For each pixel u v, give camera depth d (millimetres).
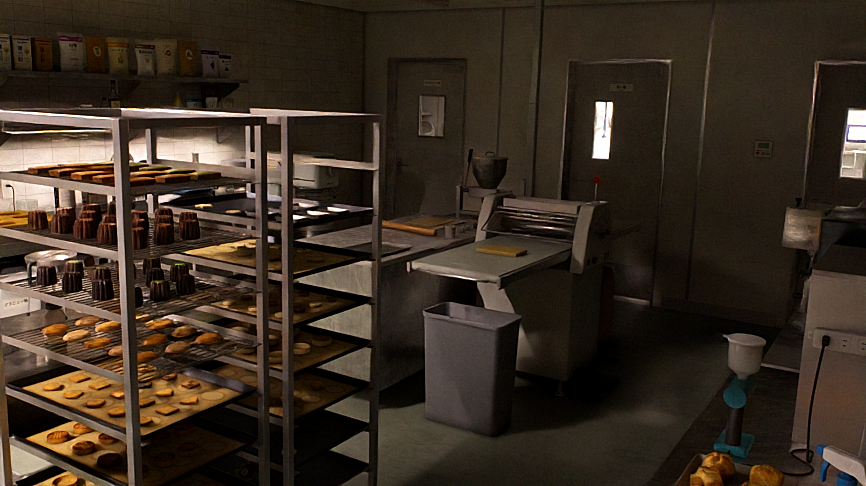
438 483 3532
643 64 6447
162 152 5949
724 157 6157
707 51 6114
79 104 5322
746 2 5914
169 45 5718
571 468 3712
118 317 1896
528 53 6921
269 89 6821
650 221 6672
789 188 5936
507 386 4060
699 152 6251
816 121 5884
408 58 7586
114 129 1767
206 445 2273
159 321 2309
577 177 6968
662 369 5104
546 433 4088
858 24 5544
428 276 4537
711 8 6054
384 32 7707
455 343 4037
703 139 6223
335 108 7606
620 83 6643
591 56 6618
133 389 1881
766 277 6115
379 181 2627
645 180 6645
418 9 7408
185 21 5978
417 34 7507
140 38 5662
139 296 1985
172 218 2148
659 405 4505
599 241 4569
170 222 2138
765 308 6151
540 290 4549
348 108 7775
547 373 4601
